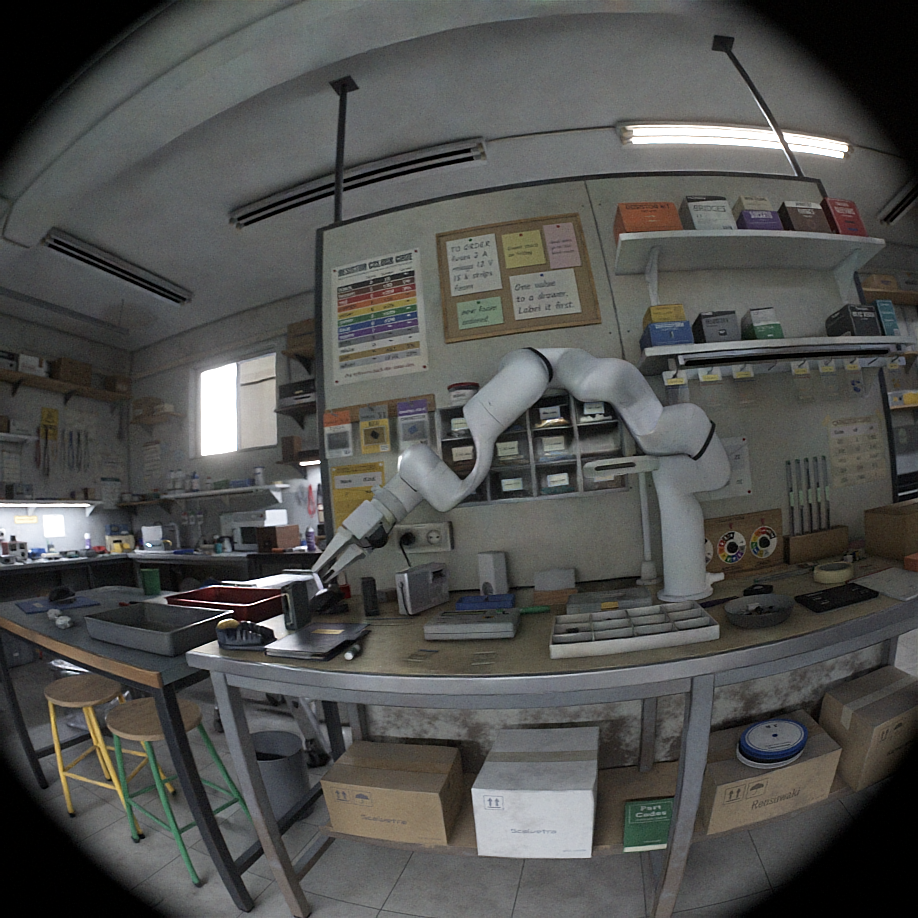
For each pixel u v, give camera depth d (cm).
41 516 297.2
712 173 119.7
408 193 253.3
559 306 129.1
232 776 147.4
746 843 80.5
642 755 109.4
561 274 129.4
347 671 70.6
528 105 181.1
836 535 94.4
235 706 79.4
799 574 87.1
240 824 115.0
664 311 106.9
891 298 244.4
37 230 157.9
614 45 136.0
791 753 71.1
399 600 109.6
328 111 173.4
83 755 109.3
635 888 78.0
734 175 117.8
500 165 231.4
